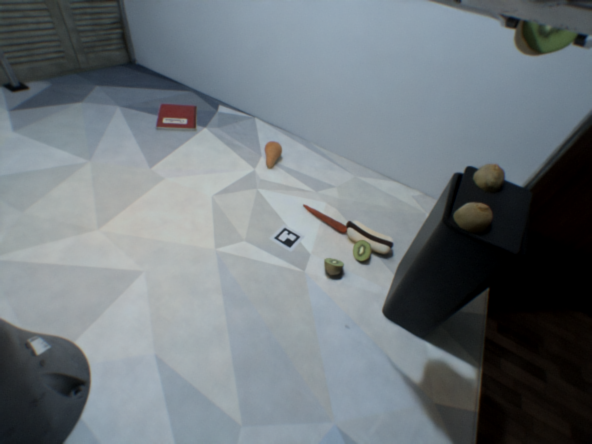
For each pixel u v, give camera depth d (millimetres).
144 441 462
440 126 951
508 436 1199
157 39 1361
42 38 1644
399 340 660
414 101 949
